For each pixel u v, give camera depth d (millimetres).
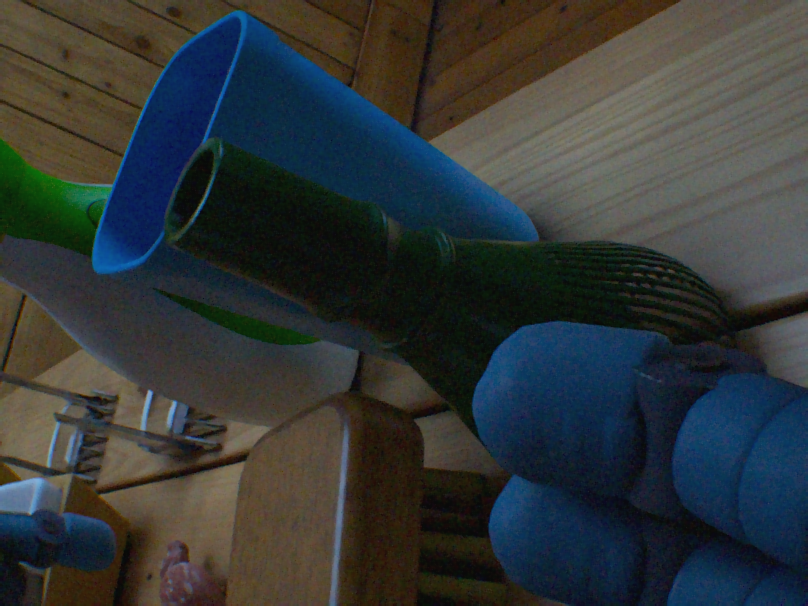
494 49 1849
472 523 256
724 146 234
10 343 1423
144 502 443
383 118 247
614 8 1588
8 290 1428
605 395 85
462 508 265
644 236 247
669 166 248
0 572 276
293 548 229
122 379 527
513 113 314
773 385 78
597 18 1617
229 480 381
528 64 1736
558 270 197
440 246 190
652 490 84
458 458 274
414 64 2014
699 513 80
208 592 334
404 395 307
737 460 74
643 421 84
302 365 314
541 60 1708
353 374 328
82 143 1566
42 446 616
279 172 175
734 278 218
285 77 226
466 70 1905
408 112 1973
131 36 1663
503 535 99
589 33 1620
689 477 79
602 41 1583
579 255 203
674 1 1467
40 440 625
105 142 1591
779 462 71
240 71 218
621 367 86
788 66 225
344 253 177
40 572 405
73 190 295
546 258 199
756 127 227
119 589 434
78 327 297
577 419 86
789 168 215
